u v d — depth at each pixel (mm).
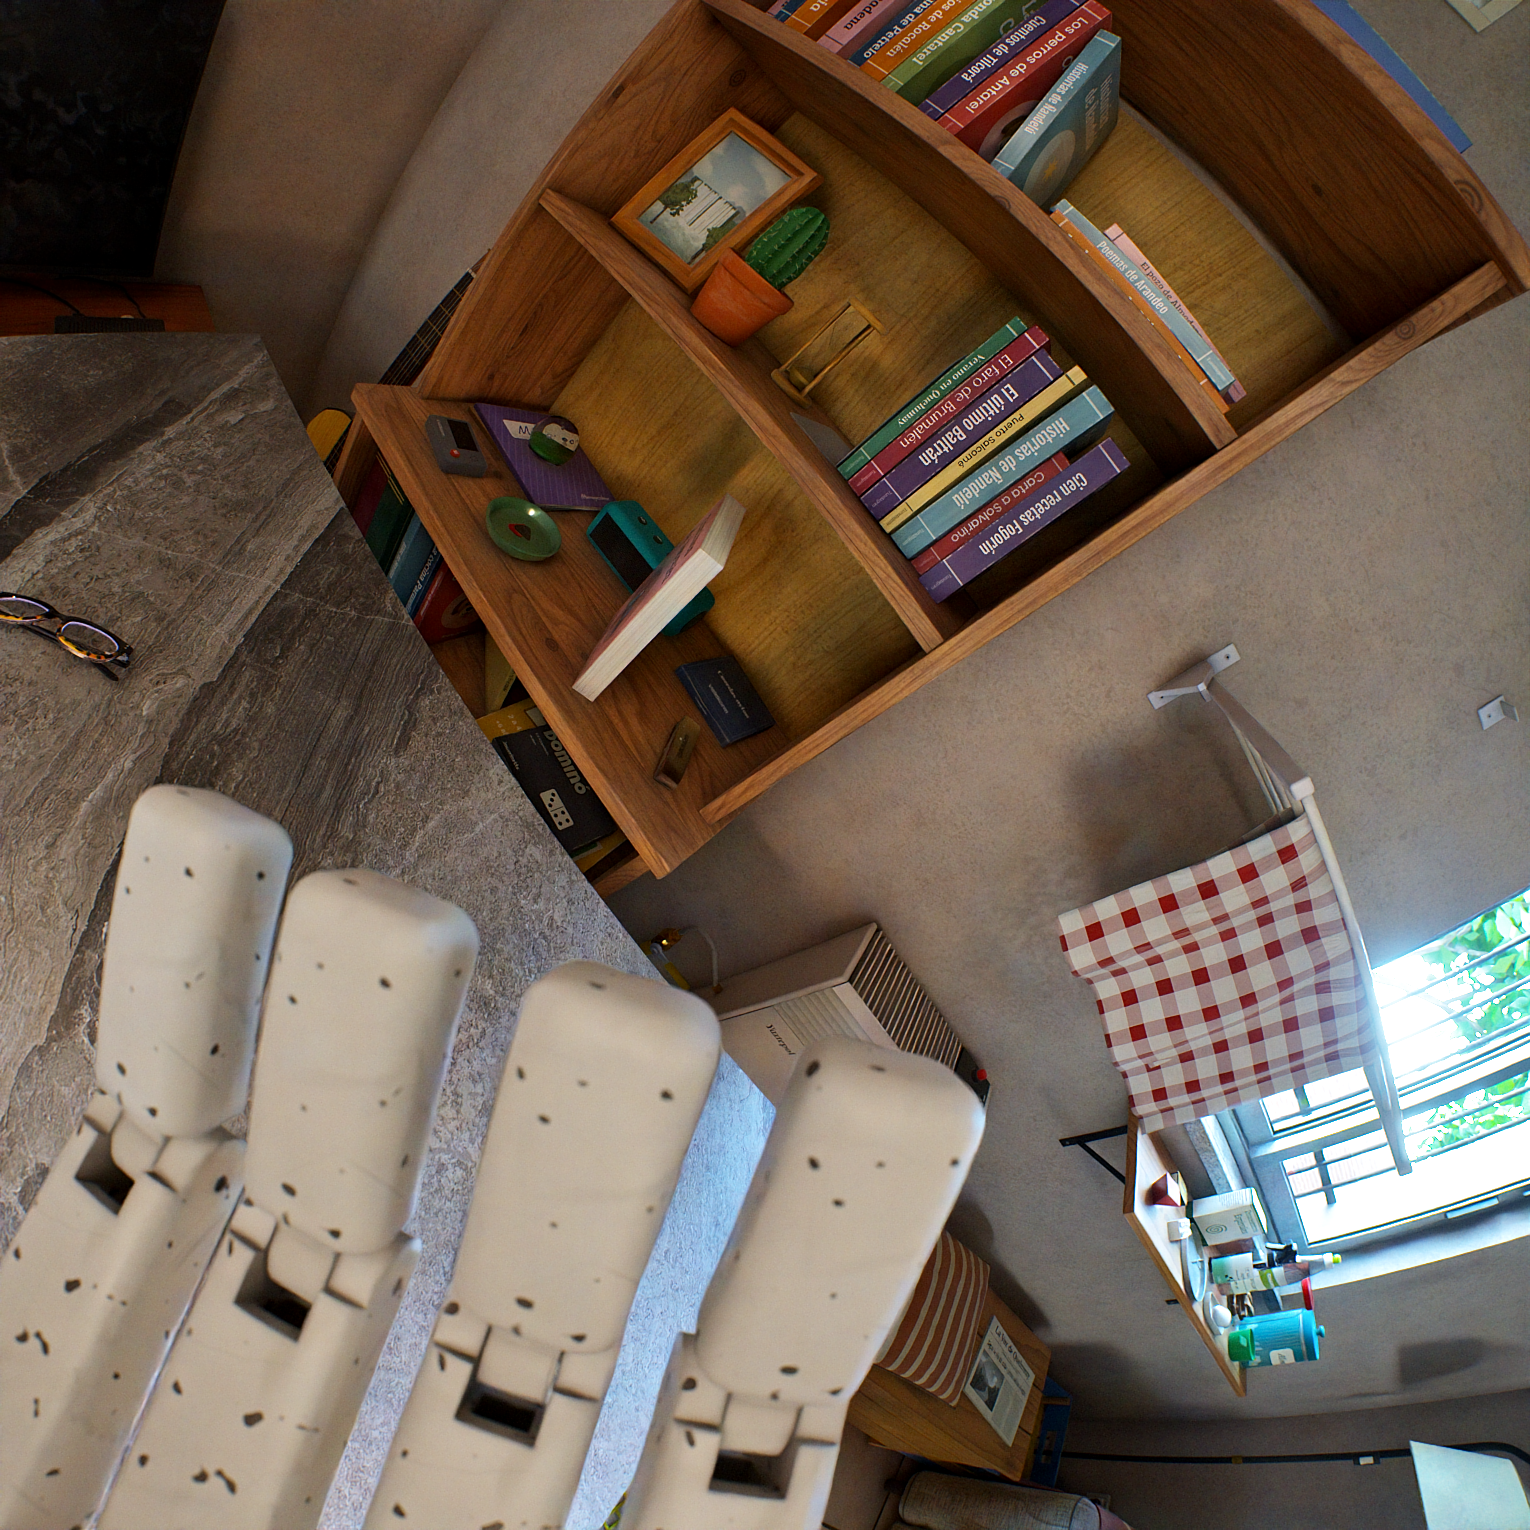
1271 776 414
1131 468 525
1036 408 412
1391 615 437
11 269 352
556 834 831
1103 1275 945
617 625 607
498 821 519
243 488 456
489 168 735
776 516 739
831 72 315
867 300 583
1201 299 418
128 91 293
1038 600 417
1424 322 200
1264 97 218
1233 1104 440
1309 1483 604
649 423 772
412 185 817
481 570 593
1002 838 764
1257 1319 682
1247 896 384
